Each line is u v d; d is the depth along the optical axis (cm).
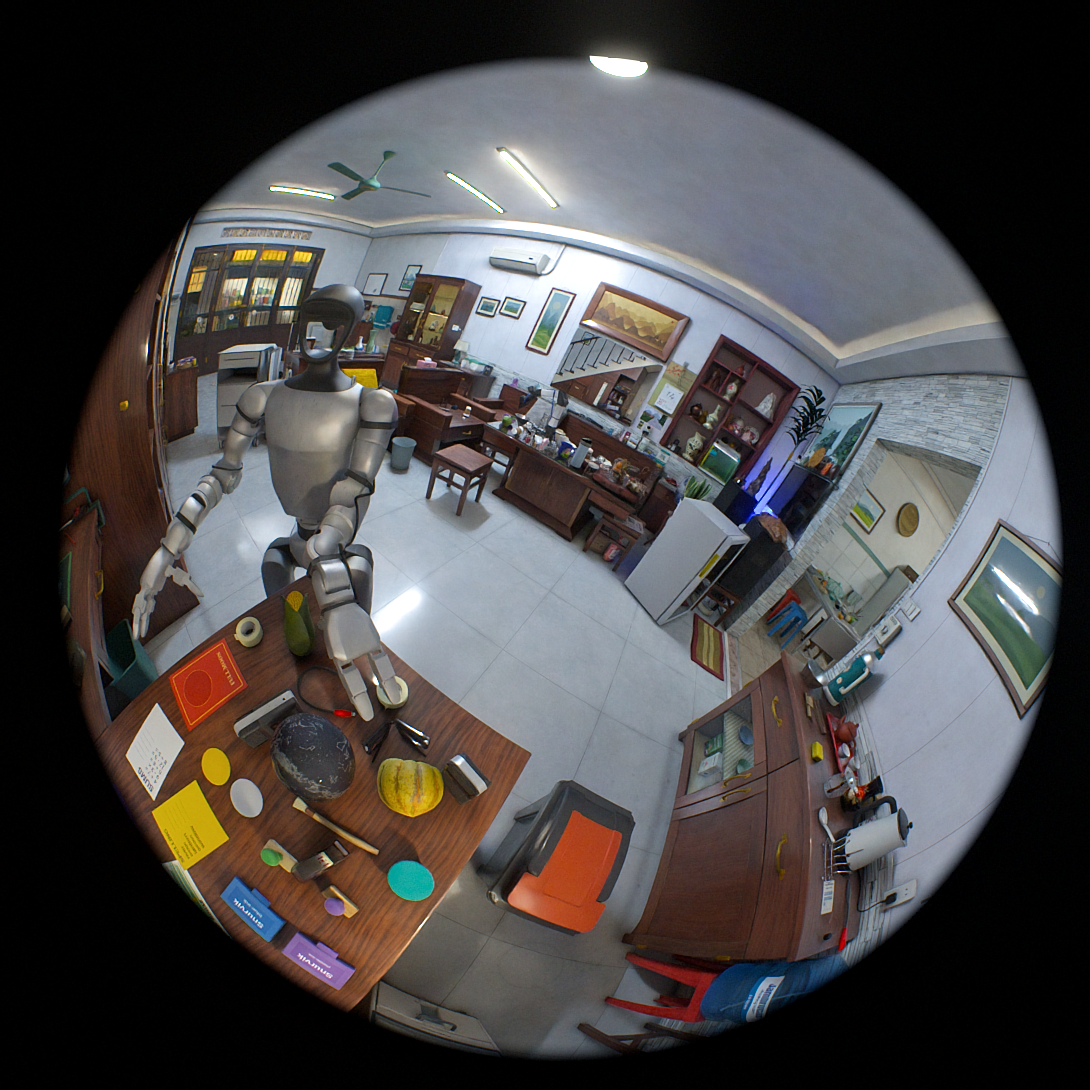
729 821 71.5
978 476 40.2
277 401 34.6
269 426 36.2
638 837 95.2
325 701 37.4
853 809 42.4
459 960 32.9
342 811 26.1
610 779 116.1
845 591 301.6
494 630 158.1
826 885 24.2
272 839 15.9
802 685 92.2
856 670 83.5
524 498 265.3
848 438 176.3
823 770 59.1
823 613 327.0
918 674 56.9
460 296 297.9
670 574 210.3
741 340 243.9
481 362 360.1
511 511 257.2
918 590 73.6
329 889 14.7
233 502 123.3
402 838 27.5
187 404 108.1
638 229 185.3
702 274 206.7
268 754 25.3
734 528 201.6
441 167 108.5
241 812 15.5
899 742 49.9
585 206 169.2
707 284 211.3
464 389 345.0
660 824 102.7
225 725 23.0
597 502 233.9
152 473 35.1
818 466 209.3
